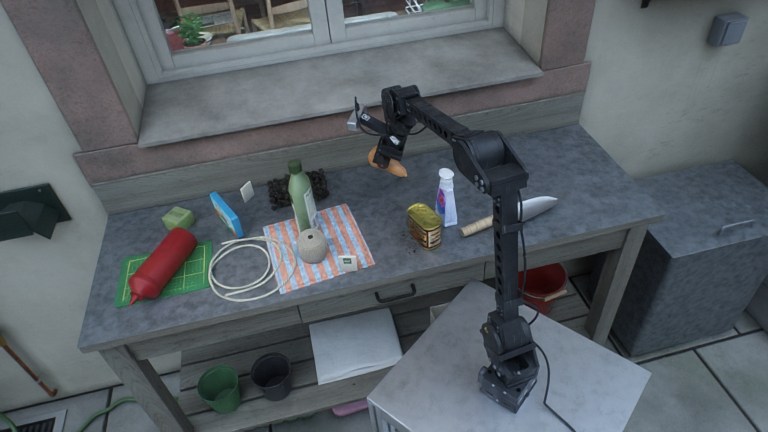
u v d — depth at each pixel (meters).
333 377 1.779
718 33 1.662
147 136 1.451
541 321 1.290
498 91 1.634
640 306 1.899
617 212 1.453
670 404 1.922
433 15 1.756
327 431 1.924
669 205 1.797
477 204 1.512
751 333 2.128
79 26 1.228
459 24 1.787
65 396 2.087
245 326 1.363
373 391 1.177
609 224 1.420
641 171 2.054
